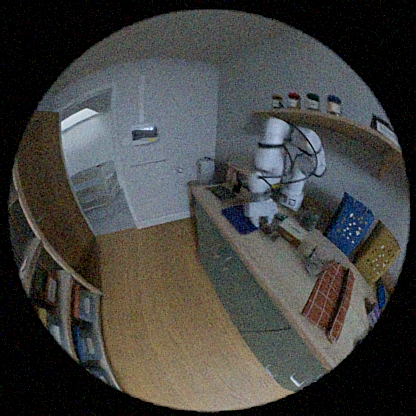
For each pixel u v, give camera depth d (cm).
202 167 130.5
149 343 46.5
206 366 35.1
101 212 189.4
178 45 32.0
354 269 19.0
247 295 38.5
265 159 34.3
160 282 99.9
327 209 44.5
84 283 51.9
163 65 57.3
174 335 58.1
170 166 137.5
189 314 76.5
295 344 13.4
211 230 61.2
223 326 67.8
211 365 36.0
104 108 132.4
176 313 75.9
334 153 33.7
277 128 28.1
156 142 113.9
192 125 119.3
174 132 116.1
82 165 189.7
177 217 182.5
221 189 64.4
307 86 26.1
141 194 139.2
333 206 41.7
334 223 32.2
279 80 38.7
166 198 158.8
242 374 25.2
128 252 124.3
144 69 52.2
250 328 39.5
